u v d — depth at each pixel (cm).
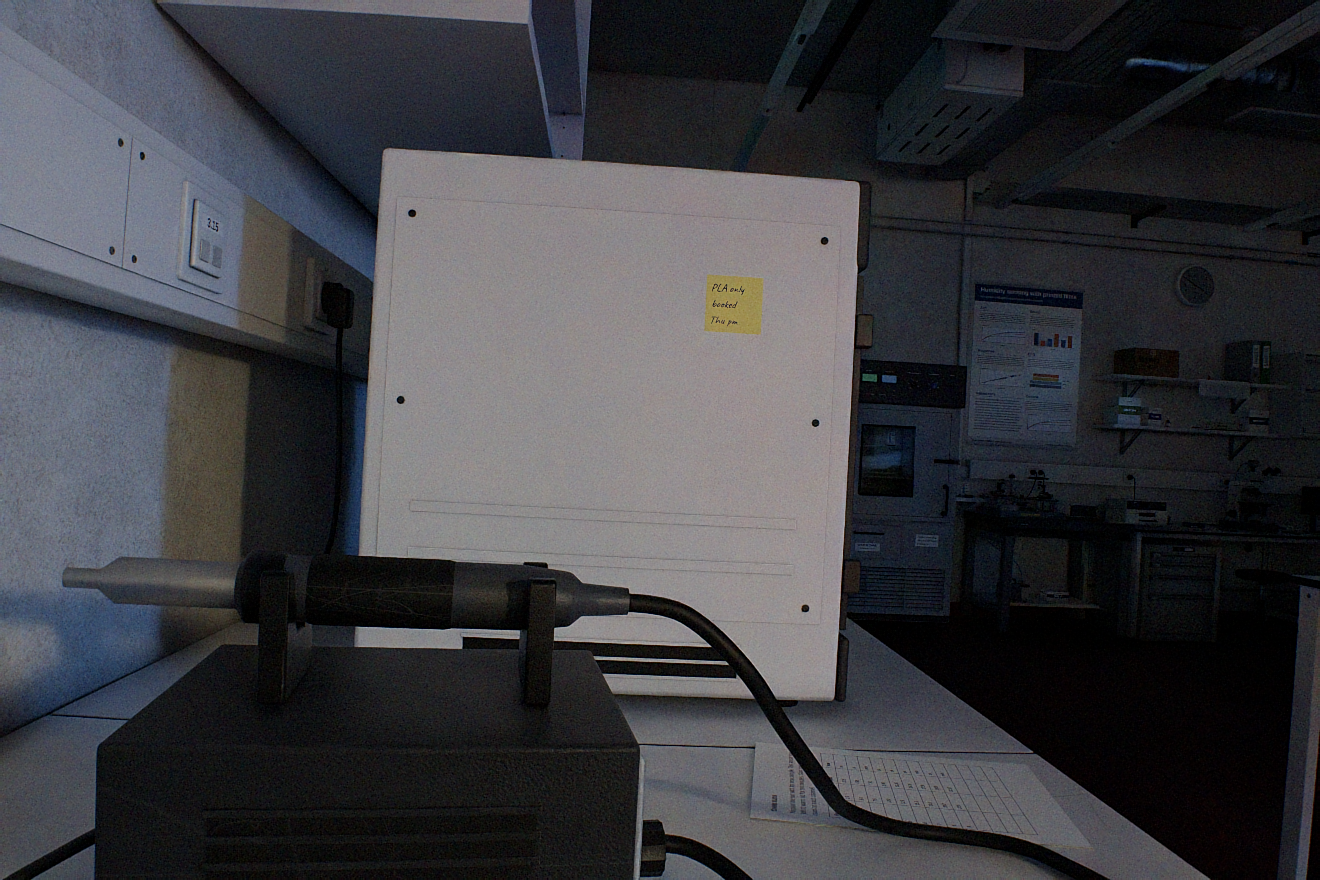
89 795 51.8
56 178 52.6
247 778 31.5
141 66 74.5
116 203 59.5
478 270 76.1
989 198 631.2
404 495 75.7
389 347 75.7
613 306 76.8
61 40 63.0
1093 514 614.9
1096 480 641.1
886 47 564.9
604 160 627.6
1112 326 650.2
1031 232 646.6
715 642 42.4
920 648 525.8
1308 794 198.3
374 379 75.7
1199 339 654.5
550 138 108.4
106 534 73.7
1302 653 202.3
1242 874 239.9
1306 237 658.5
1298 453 659.2
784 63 419.2
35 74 49.8
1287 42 353.1
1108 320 650.0
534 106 96.7
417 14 76.5
